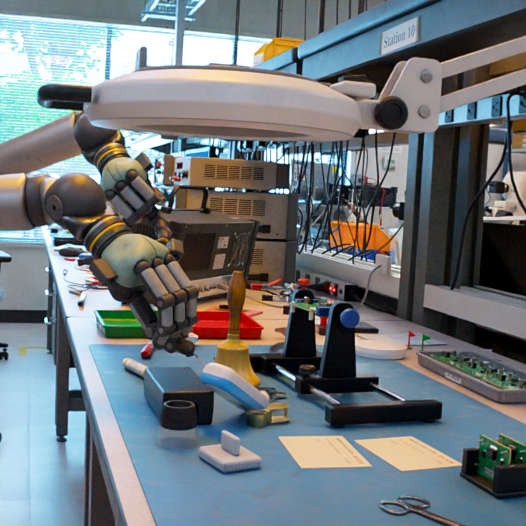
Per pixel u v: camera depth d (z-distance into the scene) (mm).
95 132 1374
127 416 976
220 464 798
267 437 923
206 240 1935
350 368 1129
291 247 2386
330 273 2395
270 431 947
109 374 1187
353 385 1126
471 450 811
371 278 2111
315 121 545
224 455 814
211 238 1956
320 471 817
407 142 2260
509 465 766
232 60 6606
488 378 1221
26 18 6150
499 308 1533
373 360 1396
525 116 1407
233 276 1167
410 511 719
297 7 6613
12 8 6031
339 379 1118
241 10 6494
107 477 802
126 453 845
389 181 6977
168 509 698
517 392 1135
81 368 1228
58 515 2673
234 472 801
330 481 789
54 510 2712
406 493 766
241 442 899
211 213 2133
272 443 902
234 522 678
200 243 1915
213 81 520
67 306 1830
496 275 2030
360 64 1450
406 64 643
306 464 834
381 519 700
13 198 1078
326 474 809
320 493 756
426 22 1198
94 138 1376
